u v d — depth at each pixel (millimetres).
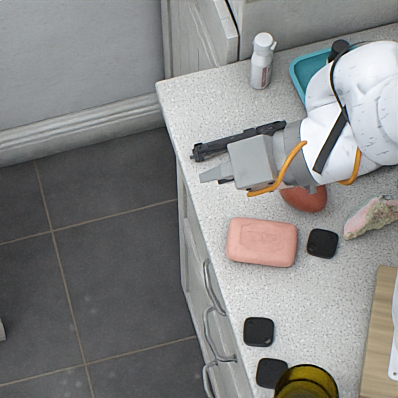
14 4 2072
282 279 1451
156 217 2460
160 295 2382
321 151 1170
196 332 2232
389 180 1489
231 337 1744
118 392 2305
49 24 2150
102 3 2125
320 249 1452
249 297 1446
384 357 1371
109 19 2175
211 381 2177
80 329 2375
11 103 2368
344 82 1095
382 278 1414
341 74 1101
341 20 1566
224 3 1578
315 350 1404
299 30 1567
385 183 1488
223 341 1837
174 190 2482
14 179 2549
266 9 1505
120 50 2277
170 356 2322
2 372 2358
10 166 2565
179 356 2319
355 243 1457
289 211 1490
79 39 2214
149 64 2345
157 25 2226
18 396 2331
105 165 2532
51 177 2538
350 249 1455
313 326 1418
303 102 1533
